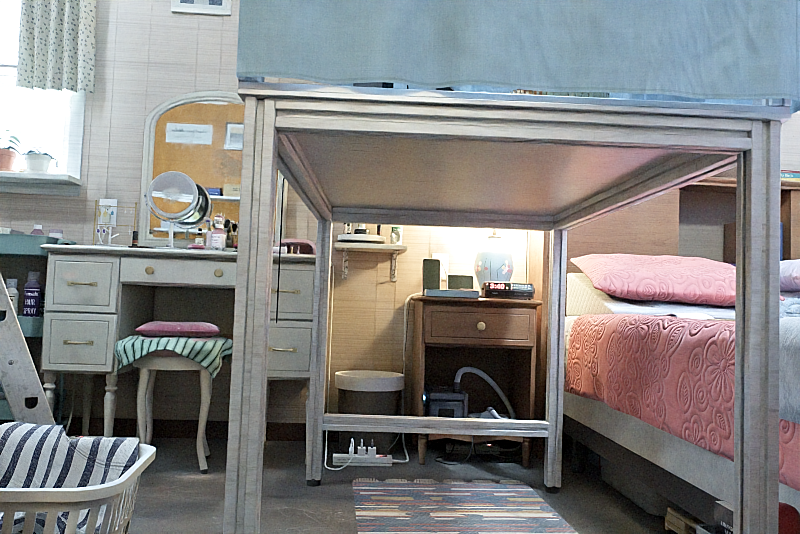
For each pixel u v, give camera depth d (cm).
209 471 230.3
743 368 105.1
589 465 260.0
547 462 219.6
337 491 212.1
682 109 103.1
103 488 117.9
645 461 177.9
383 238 276.8
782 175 283.9
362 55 100.5
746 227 104.8
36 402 193.5
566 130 103.4
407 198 197.4
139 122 287.9
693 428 147.5
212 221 281.0
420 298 250.3
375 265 291.0
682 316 197.2
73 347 239.2
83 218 284.3
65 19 281.5
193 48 291.0
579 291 250.7
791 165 305.2
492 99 102.7
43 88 279.7
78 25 281.6
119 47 289.1
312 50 100.6
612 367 195.6
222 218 271.5
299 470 236.2
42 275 282.0
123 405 281.2
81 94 285.7
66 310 239.7
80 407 280.1
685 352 154.3
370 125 102.6
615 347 196.1
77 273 240.6
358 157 143.2
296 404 285.7
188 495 202.0
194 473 227.1
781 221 289.3
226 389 284.2
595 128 104.6
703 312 219.8
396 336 289.9
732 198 300.8
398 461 249.0
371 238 271.7
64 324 239.4
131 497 139.0
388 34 100.2
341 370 287.7
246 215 101.2
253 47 99.8
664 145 104.2
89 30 279.3
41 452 147.7
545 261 272.0
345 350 288.2
